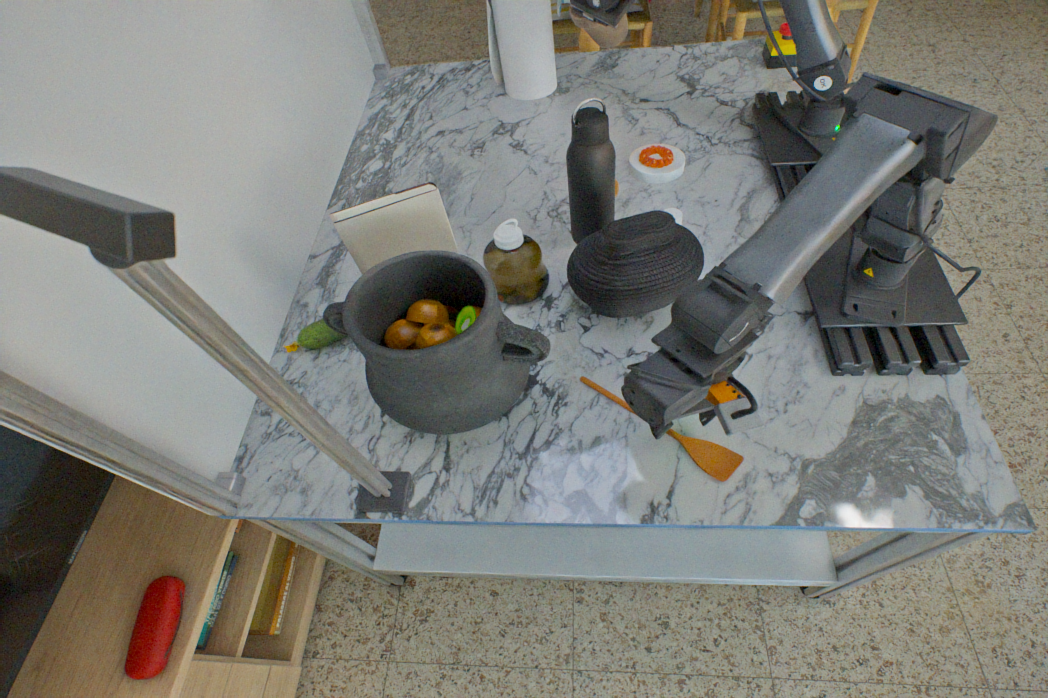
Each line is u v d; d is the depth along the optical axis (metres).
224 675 0.988
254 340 0.888
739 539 1.138
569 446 0.788
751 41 1.326
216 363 0.797
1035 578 1.245
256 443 0.844
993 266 1.735
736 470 0.743
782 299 0.511
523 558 1.163
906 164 0.462
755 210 1.009
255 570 1.163
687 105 1.209
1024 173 1.944
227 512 0.767
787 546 1.120
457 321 0.780
